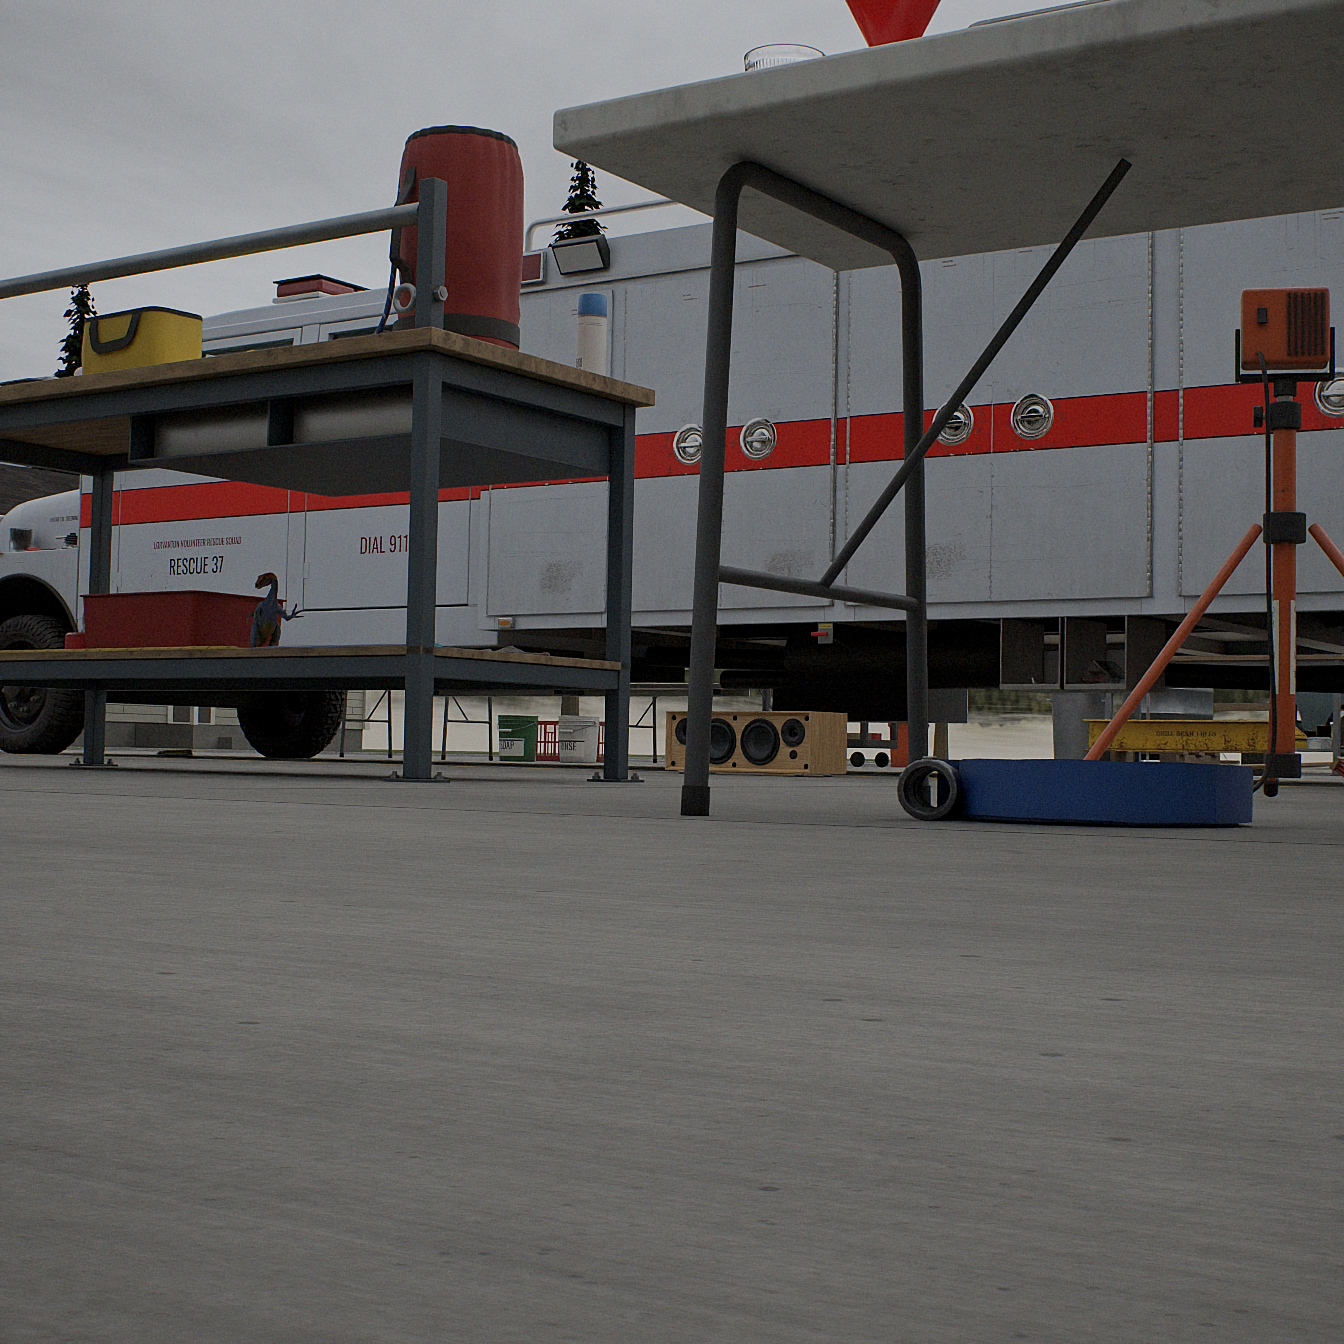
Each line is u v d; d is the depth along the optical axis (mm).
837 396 7094
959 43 1844
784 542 7169
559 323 7782
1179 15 1726
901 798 2020
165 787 2840
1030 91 1887
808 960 604
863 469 7005
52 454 5163
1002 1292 229
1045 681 6983
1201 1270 240
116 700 10316
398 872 995
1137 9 1748
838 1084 375
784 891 912
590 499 7656
